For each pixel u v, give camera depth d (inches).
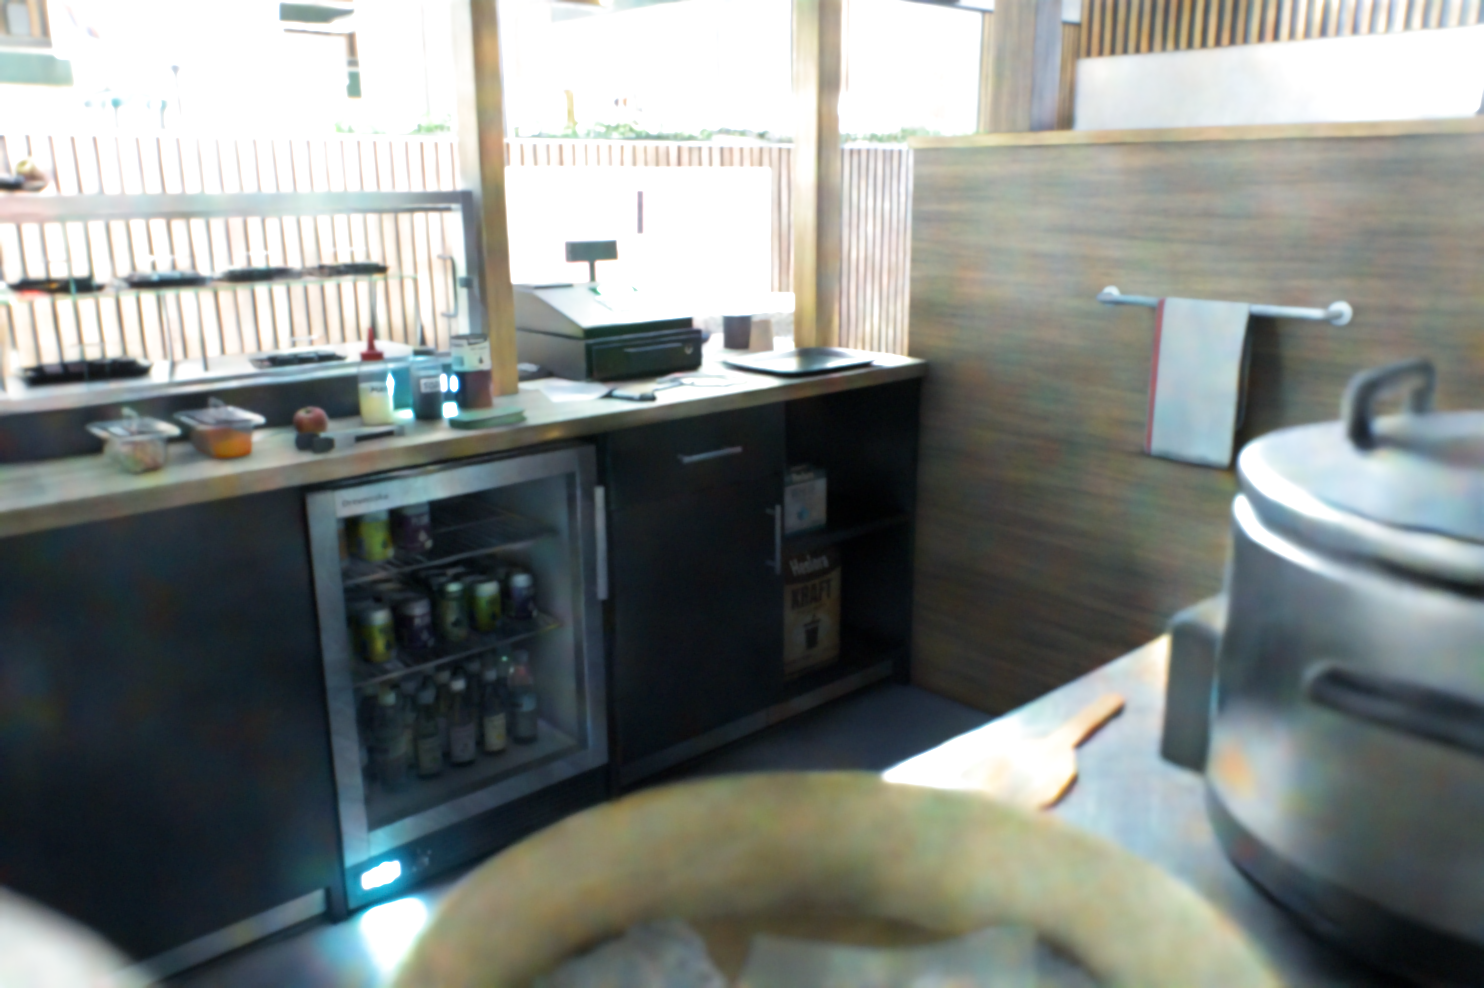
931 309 120.80
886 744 118.55
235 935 86.10
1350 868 28.27
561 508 100.57
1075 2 381.35
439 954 24.53
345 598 96.24
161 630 76.54
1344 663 27.65
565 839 28.05
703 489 106.55
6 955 7.81
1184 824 36.15
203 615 78.17
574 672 103.91
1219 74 351.85
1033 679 119.85
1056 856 28.25
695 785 30.01
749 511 110.36
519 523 106.17
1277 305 95.10
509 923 26.84
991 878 29.45
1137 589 109.19
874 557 131.73
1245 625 31.10
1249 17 342.34
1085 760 40.14
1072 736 41.26
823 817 30.58
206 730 79.79
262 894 84.83
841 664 125.57
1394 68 317.48
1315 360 93.70
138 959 79.68
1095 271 106.42
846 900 30.93
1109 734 42.00
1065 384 110.84
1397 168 86.89
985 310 115.95
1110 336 106.51
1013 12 107.51
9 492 72.32
